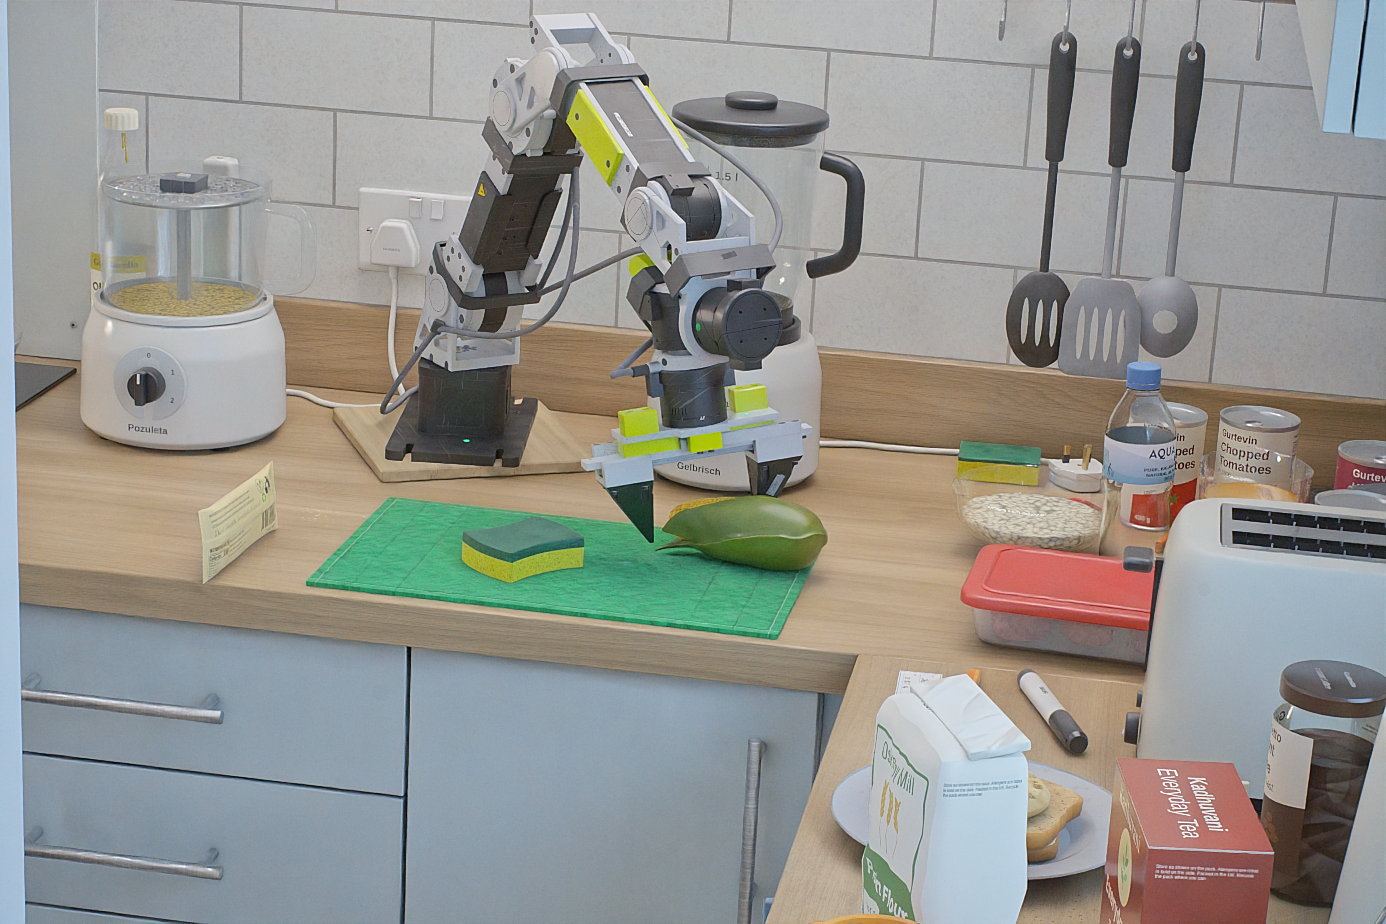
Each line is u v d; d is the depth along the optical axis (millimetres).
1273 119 2733
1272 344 2795
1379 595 1967
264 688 2422
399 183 2900
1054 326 2827
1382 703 1855
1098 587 2340
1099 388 2821
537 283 2728
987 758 1640
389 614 2361
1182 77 2676
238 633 2412
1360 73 1767
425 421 2747
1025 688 2220
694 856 2398
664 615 2350
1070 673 2283
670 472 2692
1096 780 2077
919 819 1654
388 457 2692
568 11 2820
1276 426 2624
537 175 2615
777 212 2486
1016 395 2838
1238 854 1682
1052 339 2831
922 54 2772
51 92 2931
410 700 2402
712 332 2354
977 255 2820
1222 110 2739
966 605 2425
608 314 2902
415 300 2933
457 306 2703
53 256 2982
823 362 2862
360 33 2862
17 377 2919
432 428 2747
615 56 2525
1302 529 2049
